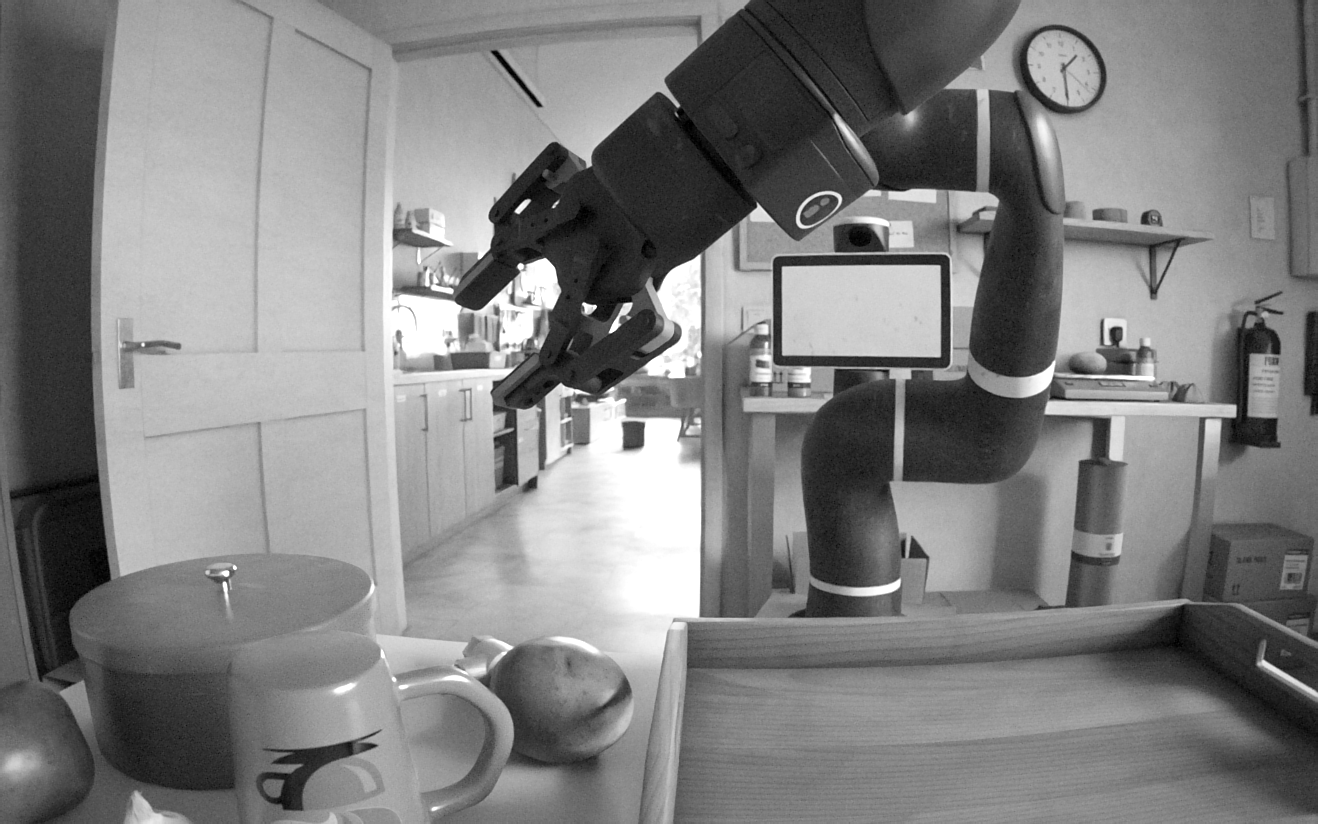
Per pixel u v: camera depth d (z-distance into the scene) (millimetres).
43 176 1755
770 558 1652
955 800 328
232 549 1682
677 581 3166
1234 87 1903
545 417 6283
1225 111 1918
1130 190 1996
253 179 1697
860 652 504
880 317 988
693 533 4039
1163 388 1660
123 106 1260
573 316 356
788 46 283
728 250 2169
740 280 2174
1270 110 1894
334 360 2064
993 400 807
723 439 2227
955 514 2168
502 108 6218
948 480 900
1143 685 425
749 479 2162
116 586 408
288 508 1877
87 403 2004
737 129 298
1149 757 337
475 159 5622
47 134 1749
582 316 361
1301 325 1954
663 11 2102
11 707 271
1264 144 1910
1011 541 2154
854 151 285
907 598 1730
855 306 998
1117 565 1821
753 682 488
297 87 1814
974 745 381
